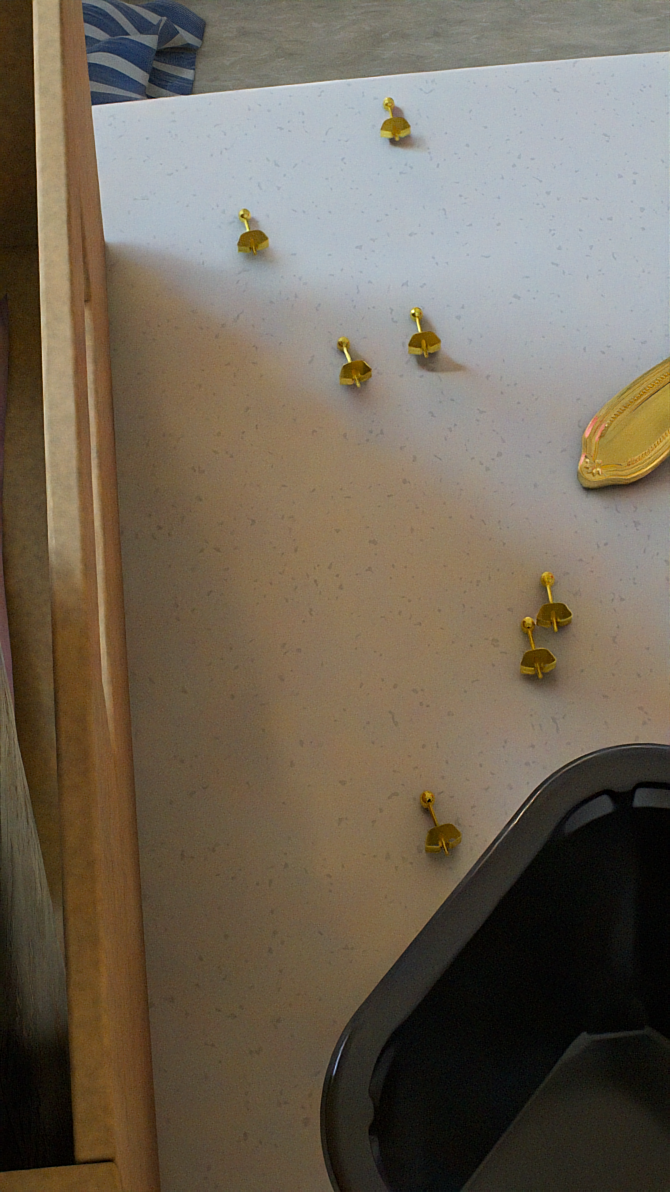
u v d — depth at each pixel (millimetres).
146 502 465
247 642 447
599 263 499
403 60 1832
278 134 520
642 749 370
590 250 501
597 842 372
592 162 515
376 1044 343
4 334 479
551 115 523
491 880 357
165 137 519
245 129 521
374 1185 331
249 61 1832
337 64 1830
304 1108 396
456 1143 378
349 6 1866
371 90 527
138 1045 343
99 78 1760
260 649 446
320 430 475
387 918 415
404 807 428
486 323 490
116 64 1771
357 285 495
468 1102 376
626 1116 394
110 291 495
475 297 494
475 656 445
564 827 366
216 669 444
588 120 522
